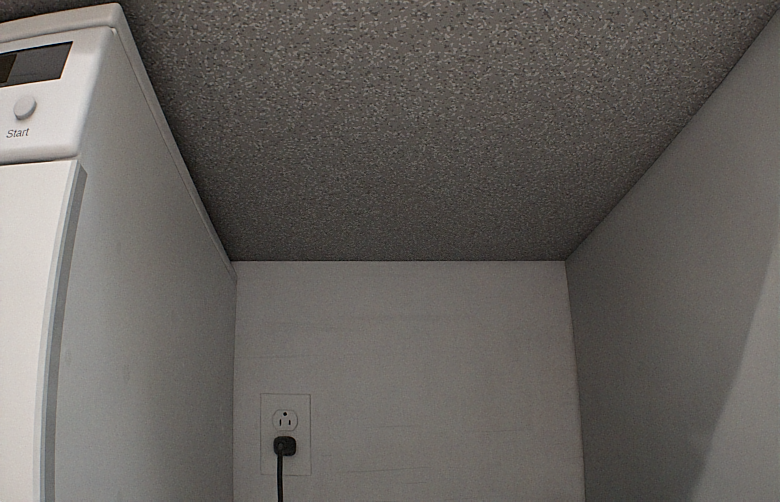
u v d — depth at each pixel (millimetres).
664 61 439
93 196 321
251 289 850
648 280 622
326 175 625
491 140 566
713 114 476
